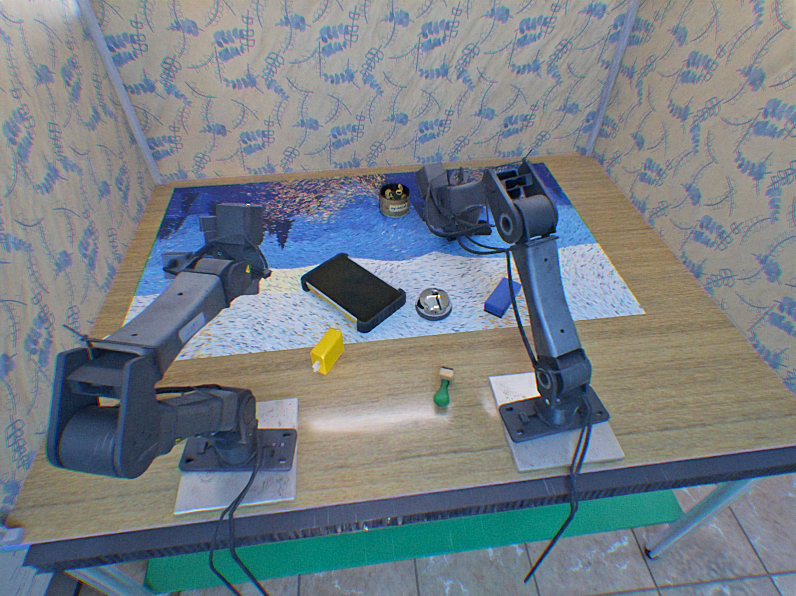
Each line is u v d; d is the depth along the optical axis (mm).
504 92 1385
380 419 865
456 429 850
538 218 726
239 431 749
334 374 937
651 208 1270
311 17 1184
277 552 1173
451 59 1299
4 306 778
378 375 935
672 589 1311
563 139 1520
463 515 786
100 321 1039
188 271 617
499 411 857
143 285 1119
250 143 1398
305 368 947
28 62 895
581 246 1217
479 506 768
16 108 850
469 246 1219
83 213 1033
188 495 756
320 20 1191
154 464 806
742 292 995
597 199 1370
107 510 752
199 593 1308
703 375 932
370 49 1255
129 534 729
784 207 881
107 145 1165
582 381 766
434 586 1318
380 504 760
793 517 1446
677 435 840
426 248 1214
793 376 895
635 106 1298
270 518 745
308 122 1375
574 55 1333
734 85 967
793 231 868
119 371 466
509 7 1224
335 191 1404
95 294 1051
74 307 969
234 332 1014
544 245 739
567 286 1112
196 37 1183
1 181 797
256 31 1191
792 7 831
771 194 906
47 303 886
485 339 999
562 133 1504
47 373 868
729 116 987
